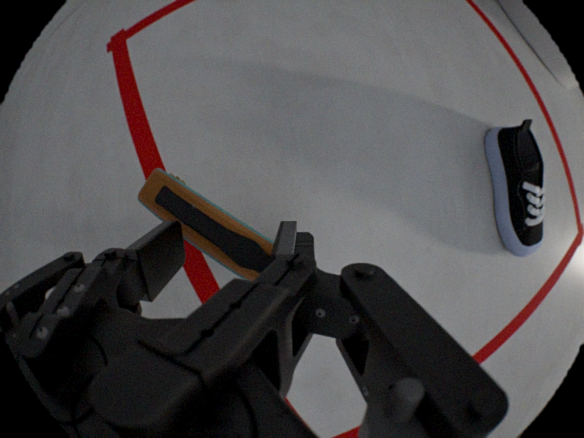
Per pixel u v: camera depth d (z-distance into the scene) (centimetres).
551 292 25.1
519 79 26.2
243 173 25.0
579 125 26.5
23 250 24.2
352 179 25.2
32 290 5.3
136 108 25.1
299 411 24.2
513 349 24.8
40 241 24.3
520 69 26.3
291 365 6.5
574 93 27.0
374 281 6.6
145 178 24.8
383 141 25.4
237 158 25.1
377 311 5.4
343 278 6.9
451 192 25.3
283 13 25.8
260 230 24.9
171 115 25.2
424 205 25.2
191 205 12.5
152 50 25.4
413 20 26.1
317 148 25.2
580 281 25.3
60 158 24.8
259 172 25.1
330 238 24.9
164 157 25.0
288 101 25.4
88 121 25.0
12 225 24.3
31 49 21.1
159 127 25.1
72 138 24.9
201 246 12.6
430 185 25.3
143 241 9.5
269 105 25.3
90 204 24.7
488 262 25.1
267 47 25.6
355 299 6.1
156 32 25.5
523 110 26.0
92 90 25.2
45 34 22.8
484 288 25.0
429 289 24.9
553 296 25.1
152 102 25.2
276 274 7.1
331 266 24.9
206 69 25.4
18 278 24.0
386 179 25.2
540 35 20.2
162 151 25.0
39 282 5.7
